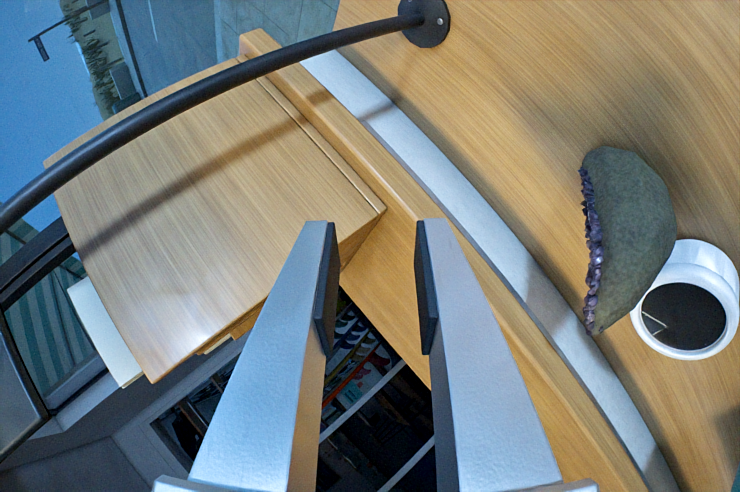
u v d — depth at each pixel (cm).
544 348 28.3
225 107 30.3
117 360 22.3
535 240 38.3
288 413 5.4
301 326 6.7
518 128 31.4
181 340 22.7
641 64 18.4
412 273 35.0
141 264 23.6
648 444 36.3
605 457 26.3
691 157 19.0
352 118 31.1
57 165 15.5
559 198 32.4
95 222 23.4
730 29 10.8
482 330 6.4
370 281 44.6
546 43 23.6
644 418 36.9
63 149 24.3
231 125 29.8
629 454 27.6
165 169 26.6
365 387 461.1
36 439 100.5
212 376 287.3
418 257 8.9
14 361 12.7
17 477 95.0
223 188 27.5
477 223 39.6
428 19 29.7
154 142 27.1
